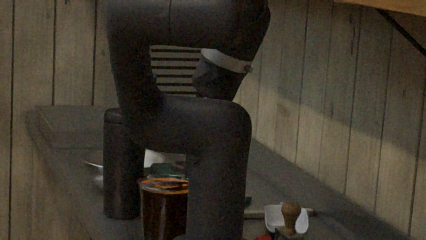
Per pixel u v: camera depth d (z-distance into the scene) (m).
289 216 1.437
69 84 2.561
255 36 1.330
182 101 1.248
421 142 1.388
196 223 1.258
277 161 1.903
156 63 2.161
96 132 2.159
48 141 2.198
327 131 1.692
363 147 1.560
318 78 1.731
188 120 1.230
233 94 1.372
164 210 1.415
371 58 1.532
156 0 1.089
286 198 1.840
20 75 2.512
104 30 2.563
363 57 1.559
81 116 2.316
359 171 1.575
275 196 1.849
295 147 1.834
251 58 1.355
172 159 2.100
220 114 1.230
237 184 1.248
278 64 1.915
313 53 1.752
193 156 1.474
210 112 1.232
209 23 1.080
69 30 2.530
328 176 1.689
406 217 1.427
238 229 1.268
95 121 2.266
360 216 1.557
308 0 1.775
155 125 1.236
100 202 1.731
